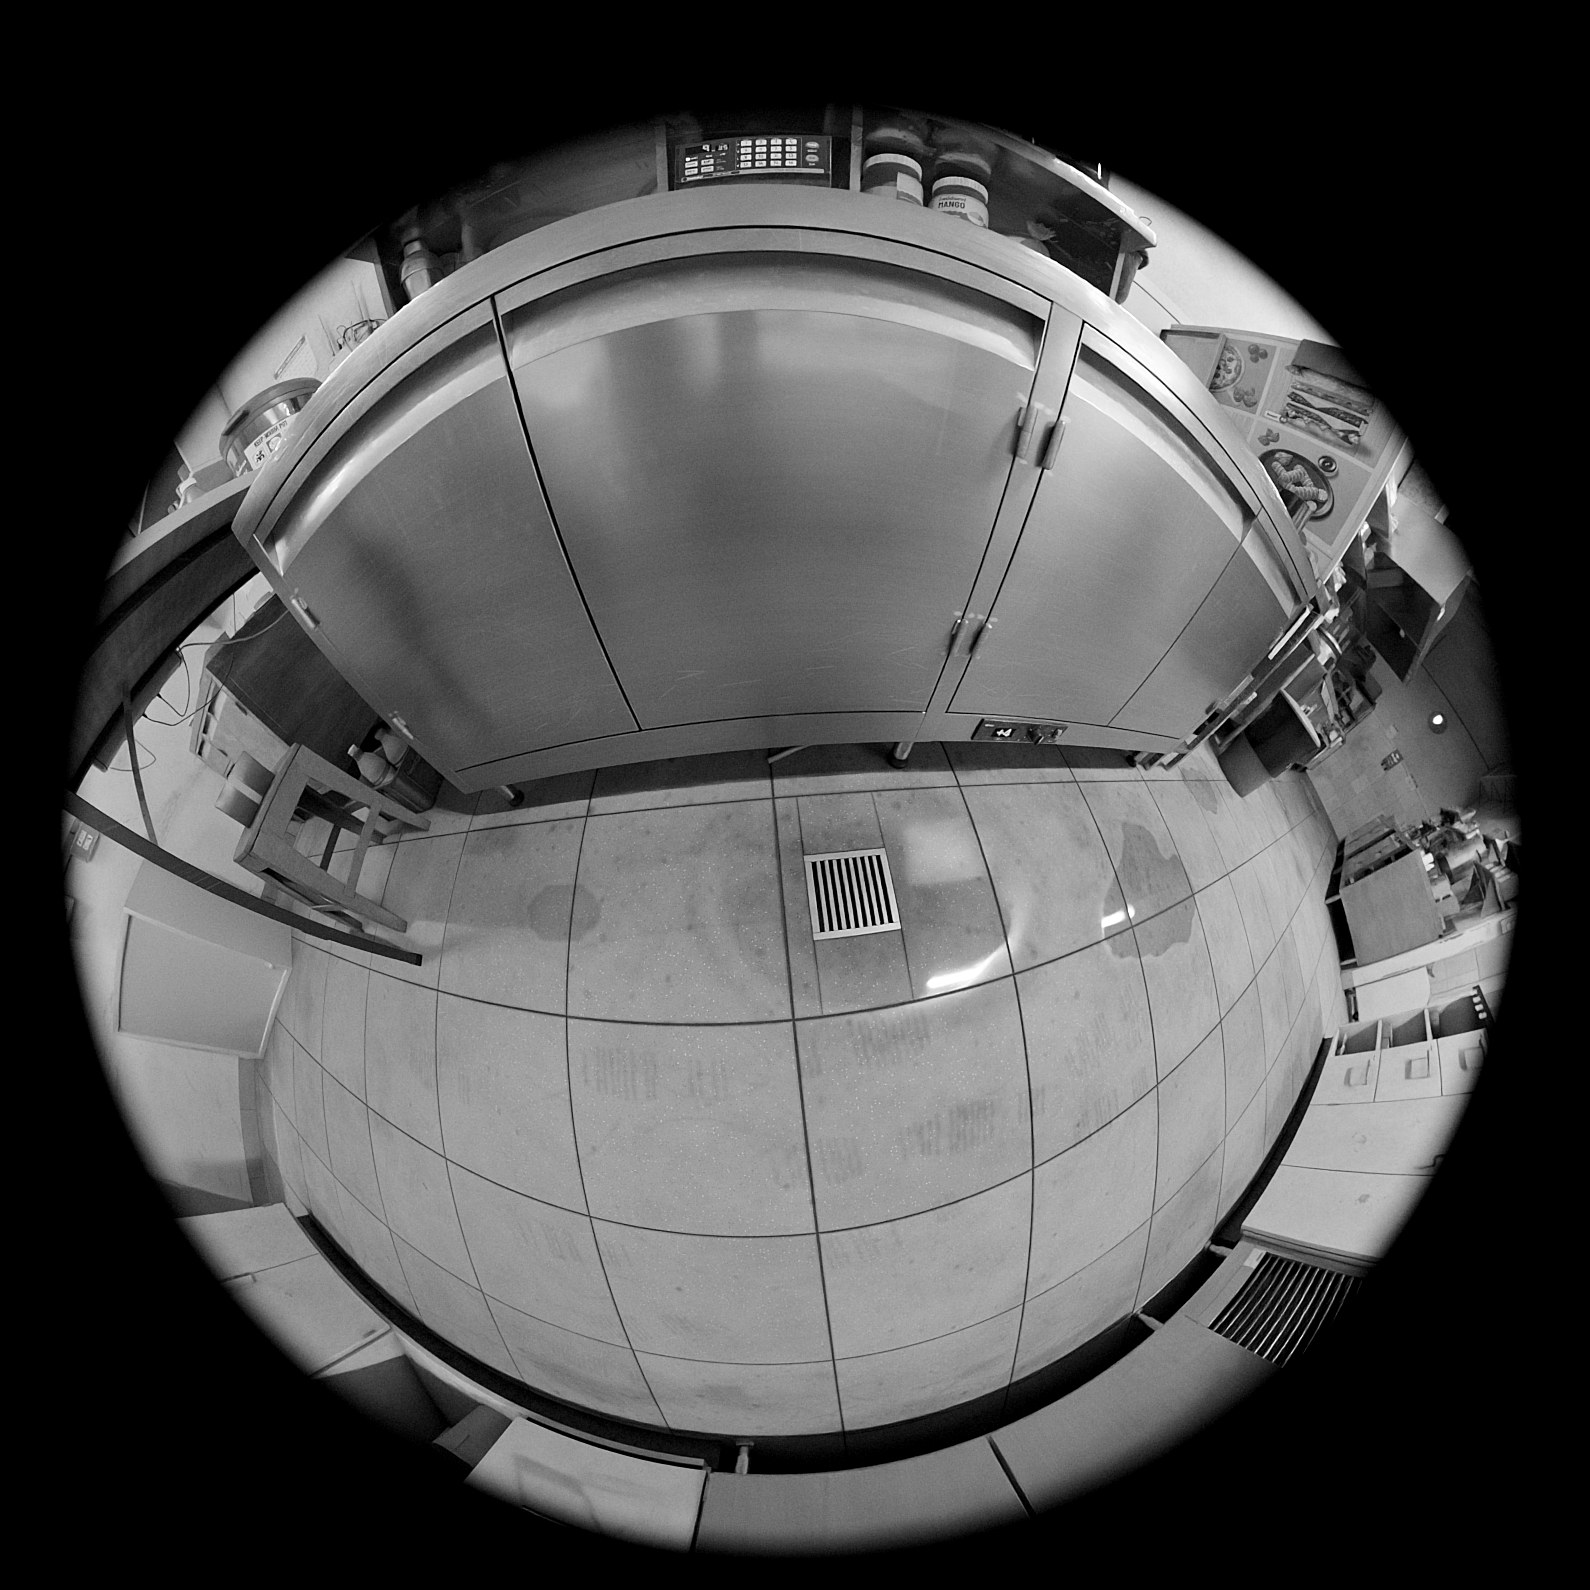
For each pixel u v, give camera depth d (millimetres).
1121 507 152
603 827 617
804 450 172
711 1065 432
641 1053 433
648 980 490
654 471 171
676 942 521
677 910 546
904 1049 443
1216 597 184
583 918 532
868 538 253
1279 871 525
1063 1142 322
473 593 210
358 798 377
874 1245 270
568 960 497
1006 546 242
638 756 519
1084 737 551
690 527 228
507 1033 418
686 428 142
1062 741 564
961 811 640
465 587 200
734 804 642
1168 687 386
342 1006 333
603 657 342
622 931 525
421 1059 347
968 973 495
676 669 382
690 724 475
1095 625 311
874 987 491
